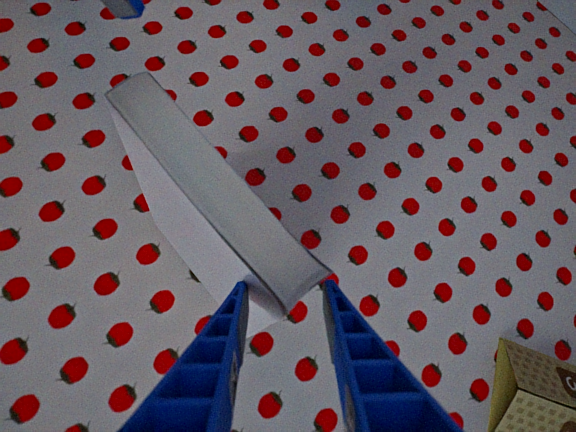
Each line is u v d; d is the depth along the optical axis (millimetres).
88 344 308
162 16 431
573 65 531
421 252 390
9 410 283
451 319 371
